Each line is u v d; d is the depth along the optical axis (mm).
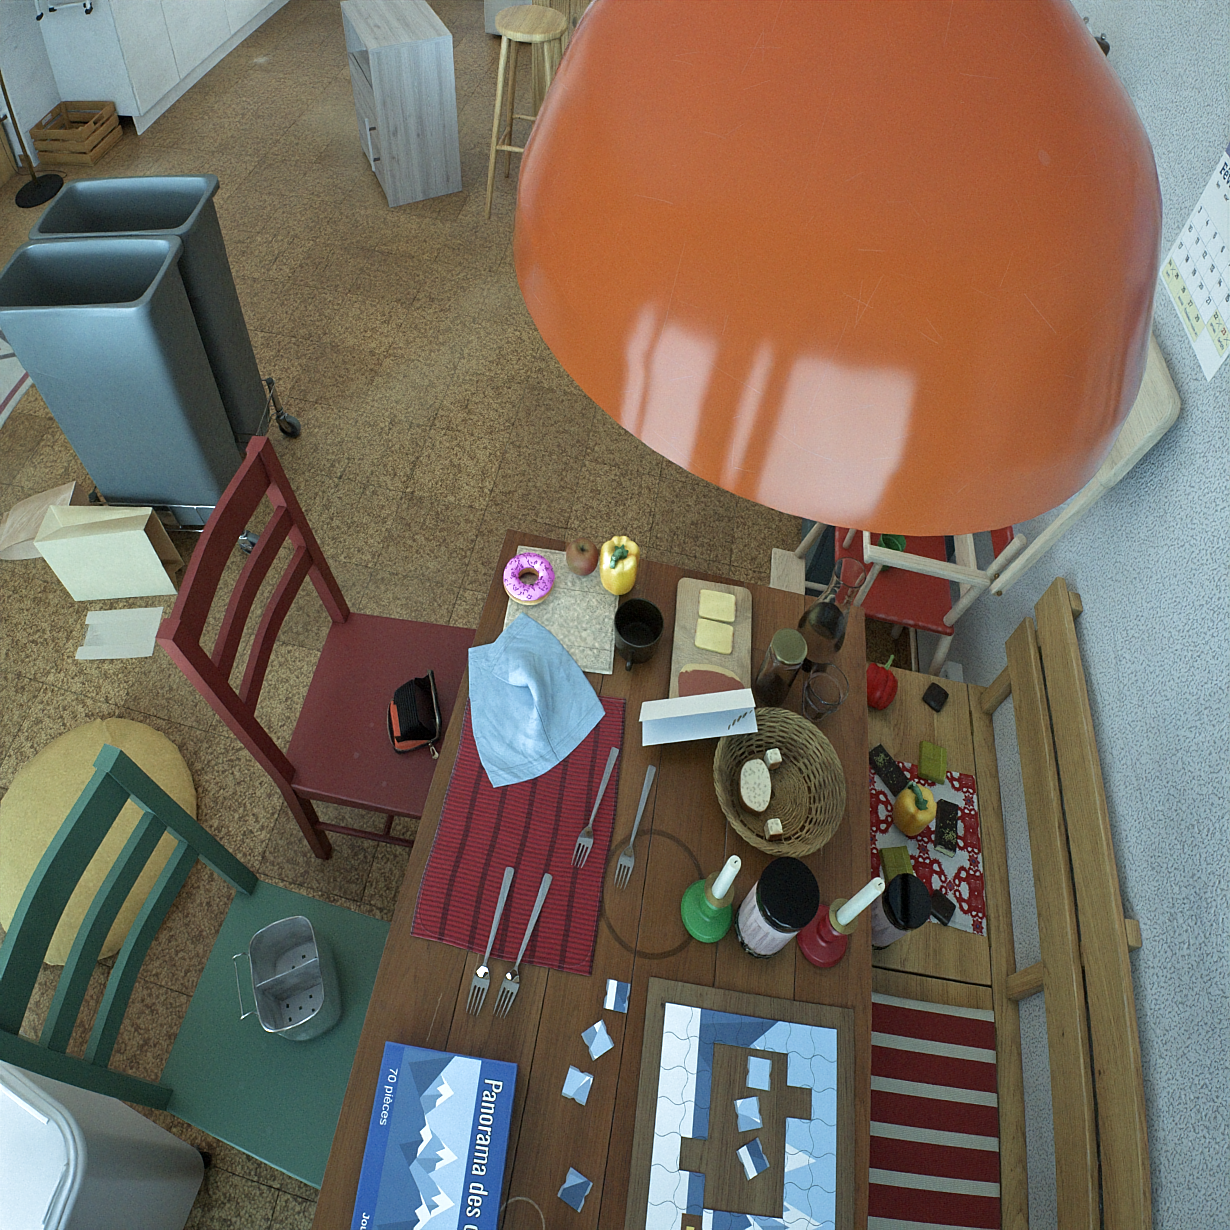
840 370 277
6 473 2413
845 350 274
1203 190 1181
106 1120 1186
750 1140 1013
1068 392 291
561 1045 1060
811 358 278
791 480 304
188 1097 1197
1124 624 1299
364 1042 1031
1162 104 1321
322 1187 929
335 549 2386
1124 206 274
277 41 4365
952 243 256
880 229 256
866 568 1831
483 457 2655
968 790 1656
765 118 261
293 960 1340
